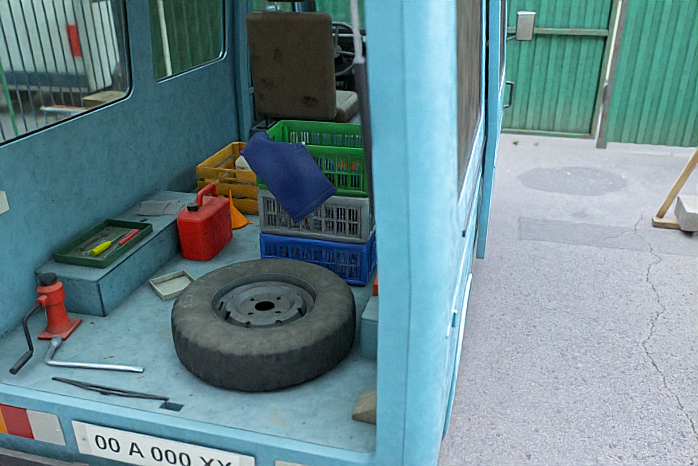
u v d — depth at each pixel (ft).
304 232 6.950
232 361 5.220
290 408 5.227
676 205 13.169
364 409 5.030
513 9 17.179
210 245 7.650
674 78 16.775
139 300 6.825
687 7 15.947
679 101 16.931
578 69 17.411
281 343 5.248
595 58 17.180
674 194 12.784
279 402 5.296
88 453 5.427
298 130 7.445
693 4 15.936
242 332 5.367
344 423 5.062
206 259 7.671
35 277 6.524
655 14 16.247
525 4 17.066
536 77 17.785
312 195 6.680
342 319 5.631
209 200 7.882
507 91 18.154
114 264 6.626
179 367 5.737
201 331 5.393
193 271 7.434
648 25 16.344
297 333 5.359
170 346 6.039
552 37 17.230
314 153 6.499
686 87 16.743
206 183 8.962
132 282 6.949
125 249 6.876
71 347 6.024
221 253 7.871
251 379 5.262
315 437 4.917
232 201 8.980
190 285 6.136
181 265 7.574
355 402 5.295
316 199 6.694
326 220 6.826
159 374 5.643
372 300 5.949
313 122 7.359
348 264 7.008
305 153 6.503
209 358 5.267
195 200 7.890
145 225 7.376
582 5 16.758
